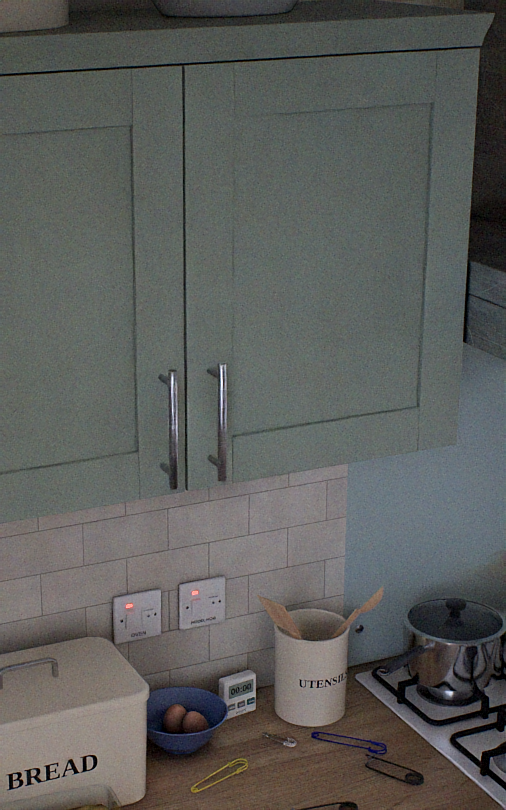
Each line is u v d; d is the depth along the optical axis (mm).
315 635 2644
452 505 2745
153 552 2521
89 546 2469
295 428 2168
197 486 2133
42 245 1935
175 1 2027
